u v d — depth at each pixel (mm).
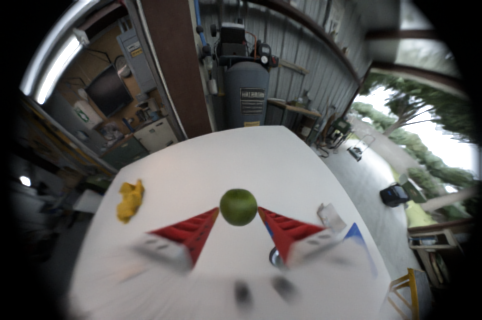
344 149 1827
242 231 206
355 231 126
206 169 350
